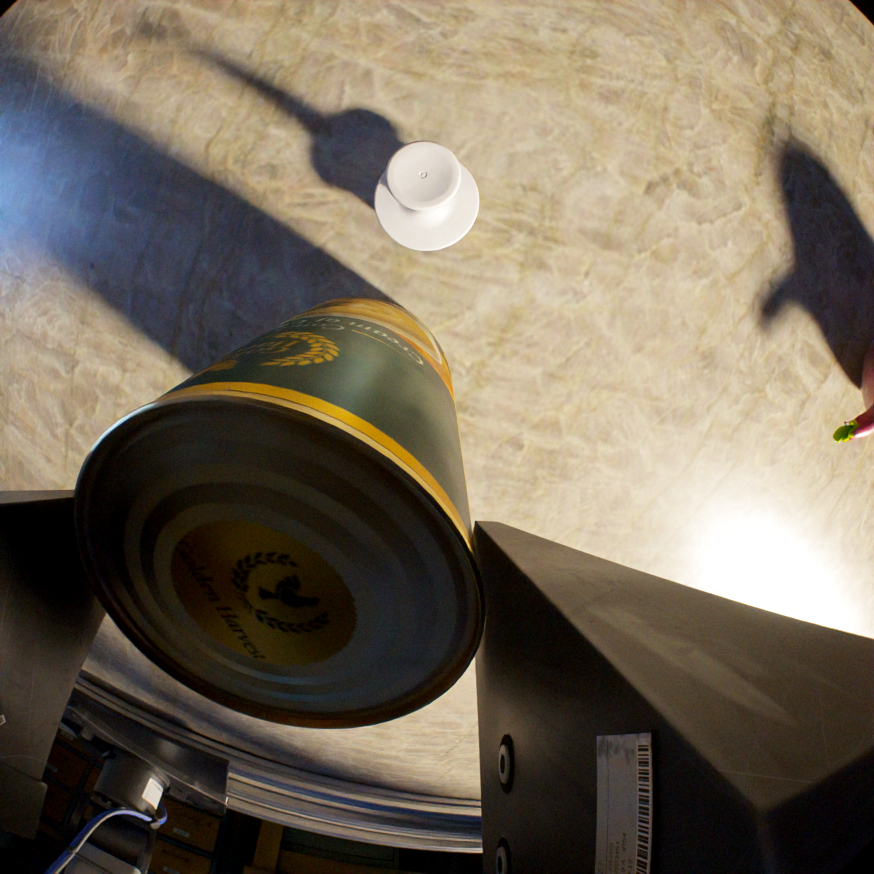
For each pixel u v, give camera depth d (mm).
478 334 178
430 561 70
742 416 191
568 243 163
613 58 130
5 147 128
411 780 325
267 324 176
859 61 103
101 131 136
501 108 142
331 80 137
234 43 126
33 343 174
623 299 171
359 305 147
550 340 179
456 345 180
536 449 197
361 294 172
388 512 66
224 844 1008
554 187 155
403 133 147
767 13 105
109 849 178
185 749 279
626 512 211
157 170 147
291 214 159
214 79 133
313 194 156
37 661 51
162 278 166
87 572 70
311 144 148
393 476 64
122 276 165
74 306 168
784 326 173
